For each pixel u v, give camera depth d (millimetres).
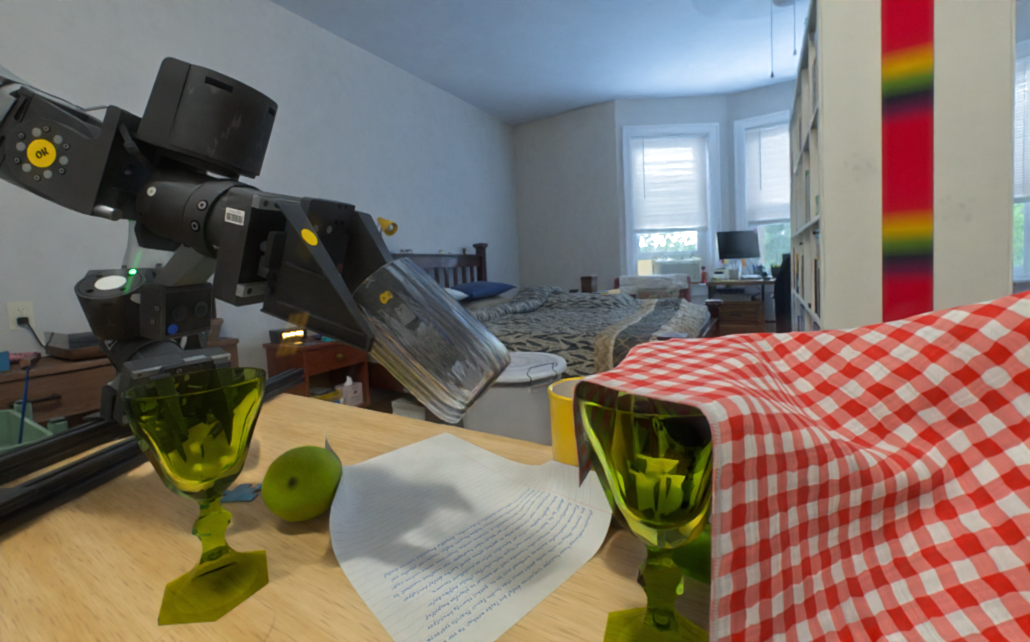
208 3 2305
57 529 396
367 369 2648
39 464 529
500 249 4808
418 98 3701
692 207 4540
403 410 2662
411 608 280
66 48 1832
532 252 5055
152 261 568
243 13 2460
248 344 2456
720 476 183
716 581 185
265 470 498
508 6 2766
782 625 205
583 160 4637
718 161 4461
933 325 277
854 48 1198
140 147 301
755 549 195
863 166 1206
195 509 419
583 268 4727
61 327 1806
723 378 239
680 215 4543
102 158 279
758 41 3379
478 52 3329
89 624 281
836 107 1229
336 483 387
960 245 1114
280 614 281
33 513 414
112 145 280
